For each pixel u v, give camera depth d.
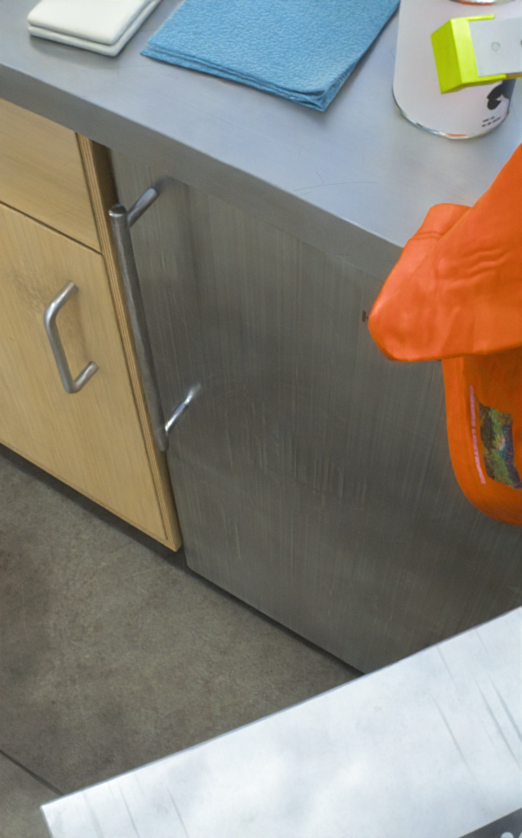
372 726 0.553
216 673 1.455
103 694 1.445
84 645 1.477
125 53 0.723
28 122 0.808
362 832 0.527
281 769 0.544
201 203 0.779
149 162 0.720
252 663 1.460
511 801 0.531
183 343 0.967
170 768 0.545
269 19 0.727
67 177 0.840
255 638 1.477
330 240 0.675
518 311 0.534
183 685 1.449
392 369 0.805
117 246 0.800
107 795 0.539
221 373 0.970
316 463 1.000
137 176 0.798
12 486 1.591
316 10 0.730
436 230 0.632
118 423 1.183
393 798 0.535
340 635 1.333
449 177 0.663
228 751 0.549
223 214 0.774
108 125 0.713
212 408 1.037
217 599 1.504
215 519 1.266
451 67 0.355
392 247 0.645
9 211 0.942
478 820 0.527
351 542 1.093
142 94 0.703
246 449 1.065
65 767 1.399
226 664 1.461
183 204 0.793
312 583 1.247
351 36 0.715
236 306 0.864
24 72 0.719
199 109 0.695
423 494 0.928
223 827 0.530
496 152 0.673
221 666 1.460
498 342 0.547
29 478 1.597
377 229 0.645
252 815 0.533
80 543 1.547
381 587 1.140
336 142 0.678
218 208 0.772
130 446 1.216
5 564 1.535
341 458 0.964
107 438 1.239
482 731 0.549
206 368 0.979
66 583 1.520
